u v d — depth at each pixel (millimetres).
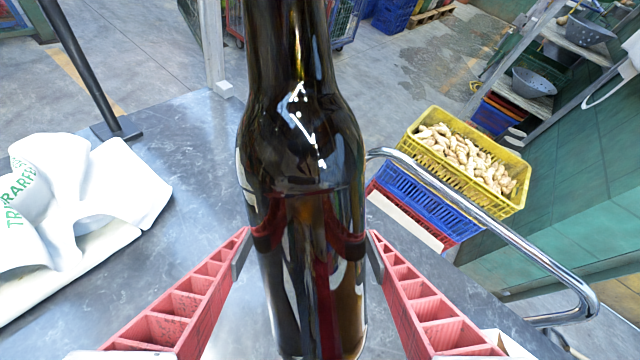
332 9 2225
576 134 1303
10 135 1269
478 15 5772
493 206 950
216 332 312
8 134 1270
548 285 1168
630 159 857
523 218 1171
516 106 2353
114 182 380
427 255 459
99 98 382
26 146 332
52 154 328
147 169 402
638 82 1149
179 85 1809
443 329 75
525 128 2135
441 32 4225
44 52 1672
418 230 1091
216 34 494
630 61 1114
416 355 72
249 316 331
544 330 1346
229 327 318
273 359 310
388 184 1206
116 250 327
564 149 1300
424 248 466
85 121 1430
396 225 482
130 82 1704
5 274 287
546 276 1105
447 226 1137
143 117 486
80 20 1975
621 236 845
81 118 1435
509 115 2045
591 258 940
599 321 1488
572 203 953
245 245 118
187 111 524
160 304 79
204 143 485
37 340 268
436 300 84
